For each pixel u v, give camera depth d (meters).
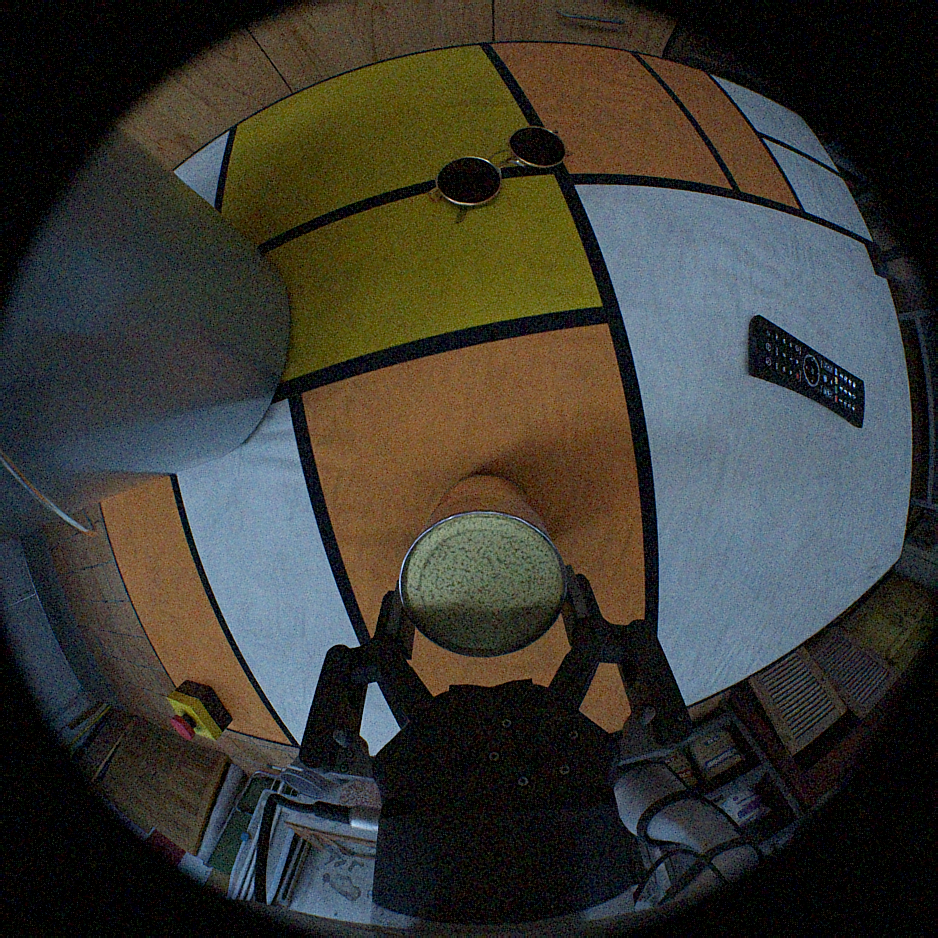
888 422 0.204
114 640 1.339
